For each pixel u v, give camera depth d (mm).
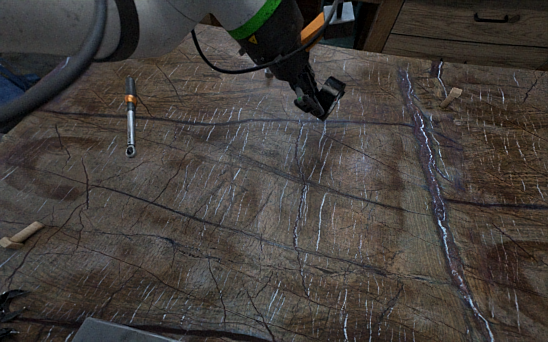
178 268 470
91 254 482
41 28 167
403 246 498
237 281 460
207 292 451
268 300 445
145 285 455
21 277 464
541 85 732
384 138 635
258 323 428
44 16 165
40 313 436
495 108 690
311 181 569
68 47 193
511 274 477
